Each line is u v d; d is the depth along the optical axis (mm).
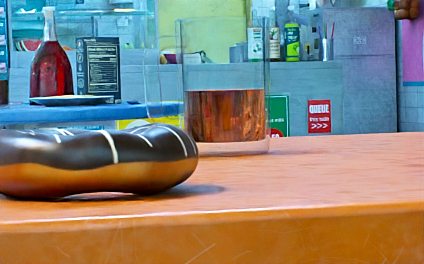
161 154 621
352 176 719
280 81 6630
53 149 604
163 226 543
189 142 642
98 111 3054
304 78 6661
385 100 8214
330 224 561
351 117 8162
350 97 8155
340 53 8128
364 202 571
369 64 8179
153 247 542
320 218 560
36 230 531
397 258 570
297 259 558
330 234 561
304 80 6661
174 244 545
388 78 8213
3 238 527
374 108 8197
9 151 615
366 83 8178
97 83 3472
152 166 616
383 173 735
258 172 769
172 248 544
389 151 948
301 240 558
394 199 578
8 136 622
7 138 621
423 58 7619
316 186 659
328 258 562
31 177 609
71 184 606
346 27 8132
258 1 10161
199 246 547
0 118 2983
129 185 615
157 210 557
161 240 543
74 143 606
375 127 8204
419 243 572
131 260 540
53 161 603
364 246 566
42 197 619
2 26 6035
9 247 528
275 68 6621
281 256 556
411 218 570
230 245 551
